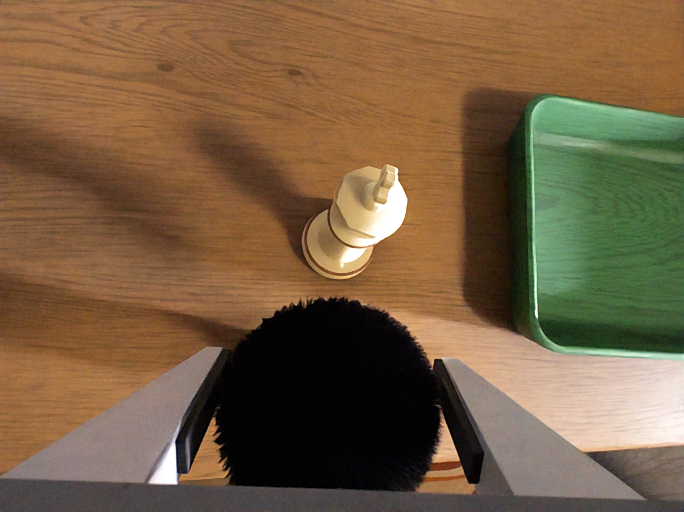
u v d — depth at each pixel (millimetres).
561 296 229
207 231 205
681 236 250
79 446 67
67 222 194
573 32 267
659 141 248
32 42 205
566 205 239
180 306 196
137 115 208
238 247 206
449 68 246
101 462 64
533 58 258
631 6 280
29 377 180
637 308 236
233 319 200
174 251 200
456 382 94
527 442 75
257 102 221
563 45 264
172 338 193
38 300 186
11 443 175
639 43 276
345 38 237
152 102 211
